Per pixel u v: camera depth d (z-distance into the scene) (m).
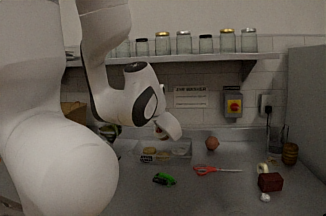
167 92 1.024
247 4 0.886
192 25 0.961
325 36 0.800
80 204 0.134
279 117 0.901
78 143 0.155
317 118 0.600
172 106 1.026
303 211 0.403
